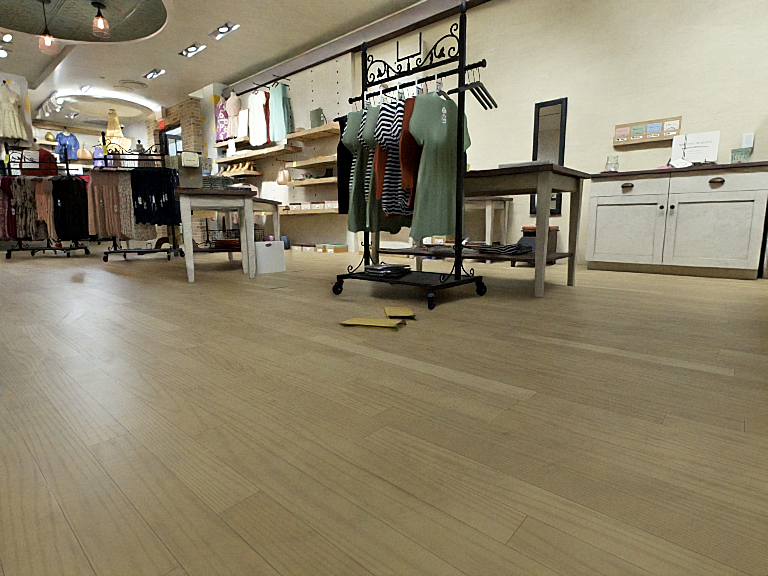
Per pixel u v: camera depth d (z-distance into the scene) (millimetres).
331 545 612
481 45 4872
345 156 2762
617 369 1325
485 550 600
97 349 1579
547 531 636
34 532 642
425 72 5397
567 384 1207
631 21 3881
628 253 3732
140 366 1387
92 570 571
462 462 820
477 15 4861
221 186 4081
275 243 3999
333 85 6446
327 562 581
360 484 754
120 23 5293
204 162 3477
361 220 2704
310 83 6788
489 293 2739
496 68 4786
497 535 629
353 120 2559
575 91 4267
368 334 1761
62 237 5987
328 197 6827
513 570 566
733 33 3429
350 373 1308
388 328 1825
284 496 722
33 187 5874
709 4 3506
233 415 1028
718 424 965
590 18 4100
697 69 3608
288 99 6971
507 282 3224
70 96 7987
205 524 657
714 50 3520
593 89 4156
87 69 6937
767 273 3277
